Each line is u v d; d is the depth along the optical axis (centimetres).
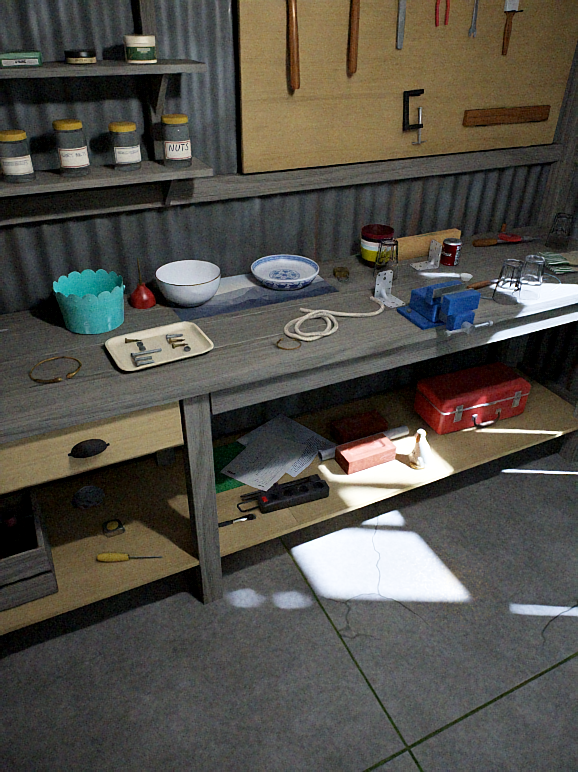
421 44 188.0
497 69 205.1
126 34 156.3
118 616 191.8
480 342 189.9
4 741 159.0
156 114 165.4
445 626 190.9
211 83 172.2
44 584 169.1
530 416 252.0
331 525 226.8
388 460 225.0
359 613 194.4
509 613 195.4
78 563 182.6
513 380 244.2
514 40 202.2
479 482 248.6
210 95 173.5
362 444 224.5
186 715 165.7
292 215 206.4
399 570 209.4
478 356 292.5
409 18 181.9
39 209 165.3
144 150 173.9
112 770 153.5
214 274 185.4
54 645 182.8
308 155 190.4
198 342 162.3
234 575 206.3
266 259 203.8
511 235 233.1
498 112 211.9
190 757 156.5
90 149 167.2
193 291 172.9
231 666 178.2
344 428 232.4
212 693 171.1
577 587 204.6
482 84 205.5
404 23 180.2
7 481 138.5
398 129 200.0
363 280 200.8
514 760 157.3
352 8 169.3
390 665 179.4
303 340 163.8
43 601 170.9
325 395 258.1
